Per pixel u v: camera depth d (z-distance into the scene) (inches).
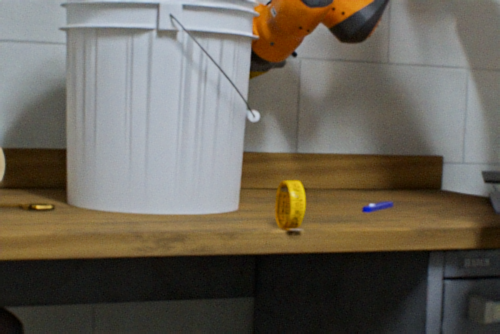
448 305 65.51
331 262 74.87
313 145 88.74
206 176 65.52
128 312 83.00
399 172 90.98
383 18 90.72
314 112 88.57
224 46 65.38
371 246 61.51
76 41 65.87
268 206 71.90
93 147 65.20
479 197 86.12
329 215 67.81
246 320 87.25
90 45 64.86
